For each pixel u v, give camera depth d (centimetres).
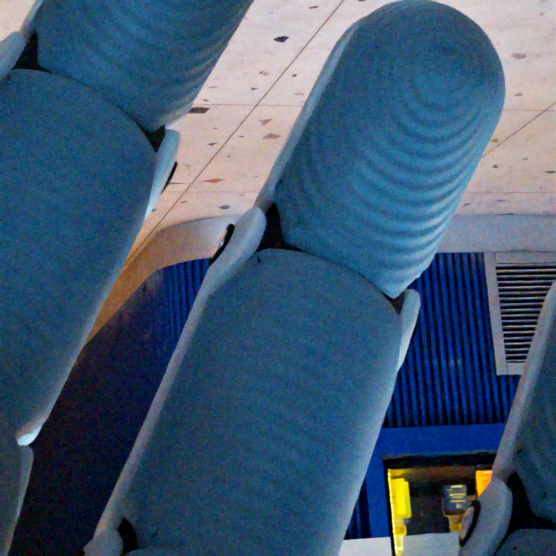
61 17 11.7
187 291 384.7
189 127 317.1
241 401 10.5
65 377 11.1
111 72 11.6
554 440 10.2
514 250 403.2
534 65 297.0
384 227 11.4
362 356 11.0
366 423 11.0
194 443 10.4
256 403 10.5
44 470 566.1
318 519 10.4
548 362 10.4
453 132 11.5
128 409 425.5
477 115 11.7
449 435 383.5
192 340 11.1
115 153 11.4
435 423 387.8
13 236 10.7
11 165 11.0
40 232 10.8
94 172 11.2
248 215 11.7
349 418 10.8
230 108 307.5
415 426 386.2
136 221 11.6
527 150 351.8
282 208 11.5
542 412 10.3
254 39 272.6
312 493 10.4
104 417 457.1
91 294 11.2
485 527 10.2
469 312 397.1
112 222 11.3
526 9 268.9
